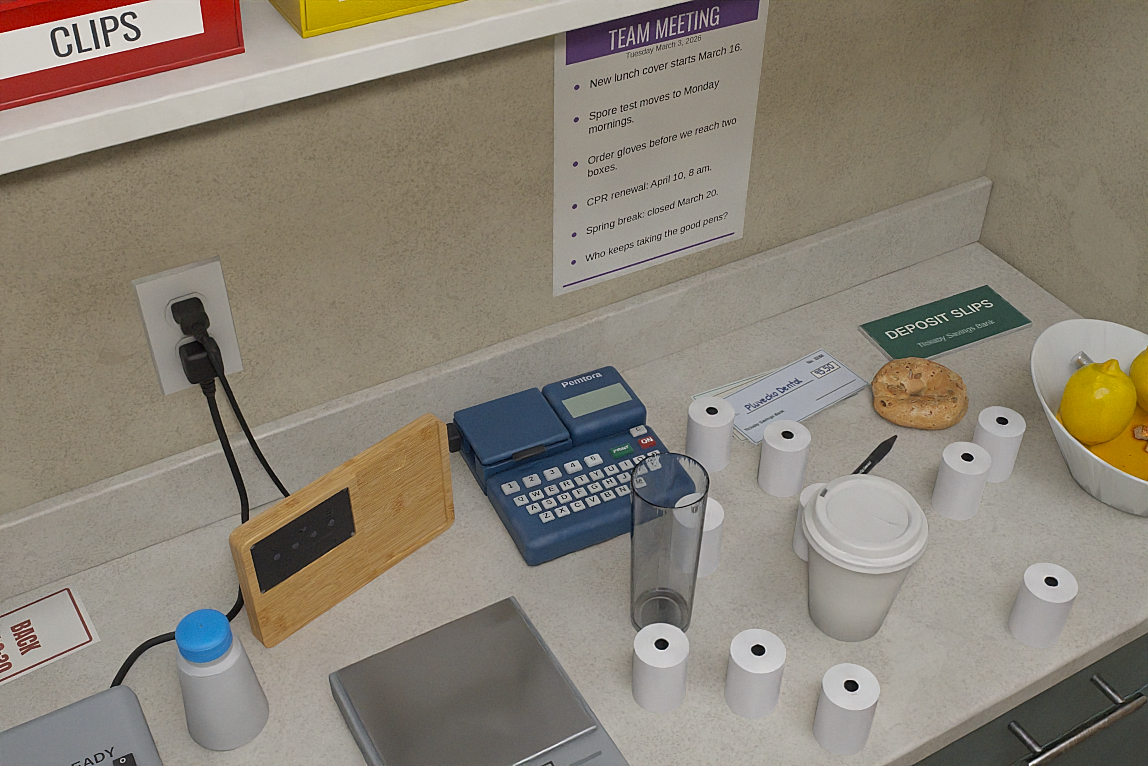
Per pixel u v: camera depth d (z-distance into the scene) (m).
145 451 1.077
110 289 0.973
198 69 0.632
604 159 1.143
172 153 0.935
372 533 1.060
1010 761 1.168
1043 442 1.215
